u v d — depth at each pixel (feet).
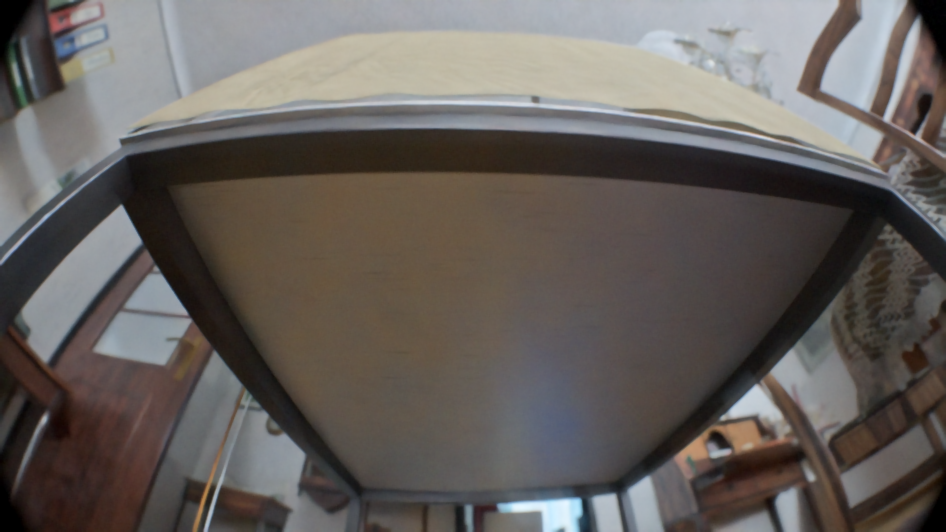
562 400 2.503
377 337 1.947
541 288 1.704
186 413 6.477
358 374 2.216
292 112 1.101
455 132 1.026
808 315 1.703
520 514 5.790
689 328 1.969
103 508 2.157
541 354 2.083
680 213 1.410
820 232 1.466
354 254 1.541
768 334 2.047
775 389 2.457
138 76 4.536
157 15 4.511
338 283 1.660
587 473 3.916
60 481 2.142
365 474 3.783
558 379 2.291
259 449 7.159
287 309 1.786
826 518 4.895
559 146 1.058
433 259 1.569
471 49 2.251
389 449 3.157
